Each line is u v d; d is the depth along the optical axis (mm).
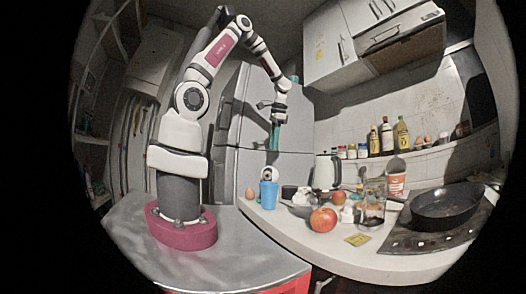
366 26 651
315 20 1065
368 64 735
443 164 329
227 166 572
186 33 1187
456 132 338
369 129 820
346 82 943
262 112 779
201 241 123
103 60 348
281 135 818
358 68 782
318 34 983
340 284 97
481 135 178
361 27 679
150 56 731
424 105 561
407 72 680
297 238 223
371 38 572
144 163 615
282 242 238
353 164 723
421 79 597
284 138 825
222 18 448
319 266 143
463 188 118
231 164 587
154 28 756
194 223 151
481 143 168
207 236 140
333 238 211
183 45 1150
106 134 386
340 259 130
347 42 743
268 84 857
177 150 180
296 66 1703
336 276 118
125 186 380
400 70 722
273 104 539
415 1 402
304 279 102
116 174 365
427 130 517
